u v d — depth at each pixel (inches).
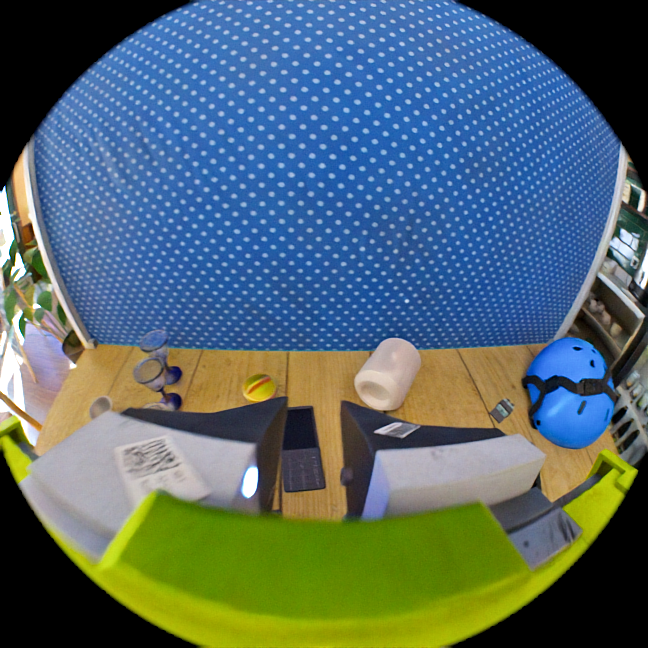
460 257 14.17
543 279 15.26
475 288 15.70
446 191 11.55
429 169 10.82
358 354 18.62
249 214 12.09
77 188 8.91
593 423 9.28
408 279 15.12
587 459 9.69
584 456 9.99
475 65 6.43
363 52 6.83
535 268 14.62
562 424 10.78
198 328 16.72
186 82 6.97
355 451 2.45
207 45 5.73
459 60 6.44
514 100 7.32
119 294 14.30
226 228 12.45
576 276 15.00
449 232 13.12
